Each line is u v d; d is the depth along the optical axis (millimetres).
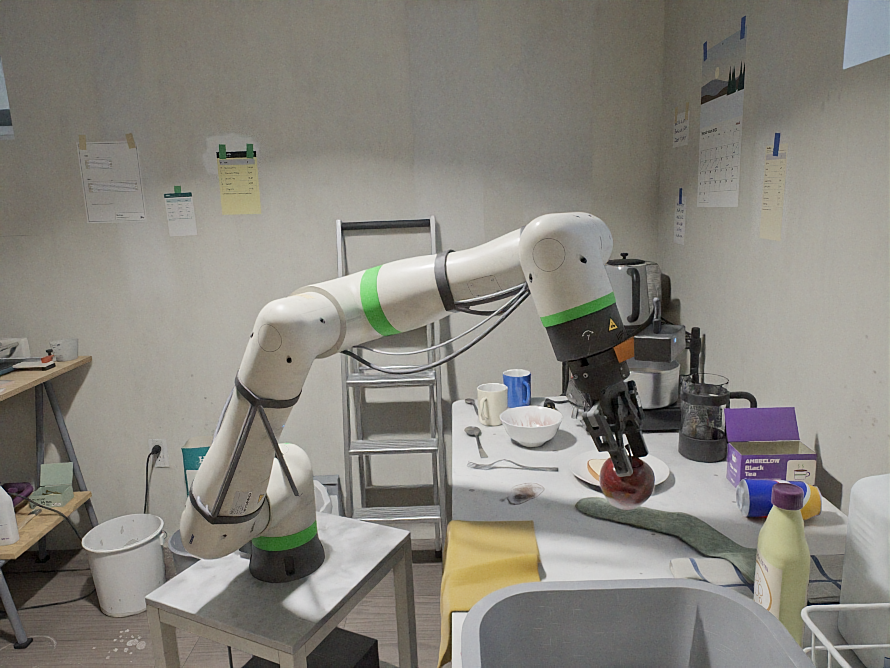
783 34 1380
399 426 2441
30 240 2306
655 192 2247
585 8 2125
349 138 2220
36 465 2491
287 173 2247
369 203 2266
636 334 866
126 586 2096
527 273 857
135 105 2205
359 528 1482
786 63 1372
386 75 2175
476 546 1074
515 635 696
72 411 2442
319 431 2448
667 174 2154
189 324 2366
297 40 2155
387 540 1424
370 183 2251
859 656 780
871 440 1133
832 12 1202
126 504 2521
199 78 2184
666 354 784
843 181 1187
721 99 1704
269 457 1071
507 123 2204
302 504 1284
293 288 2333
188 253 2310
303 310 972
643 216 2265
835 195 1213
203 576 1313
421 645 1930
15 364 2177
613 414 854
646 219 2267
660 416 1536
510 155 2226
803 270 1335
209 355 2390
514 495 1257
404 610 1474
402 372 1037
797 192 1347
